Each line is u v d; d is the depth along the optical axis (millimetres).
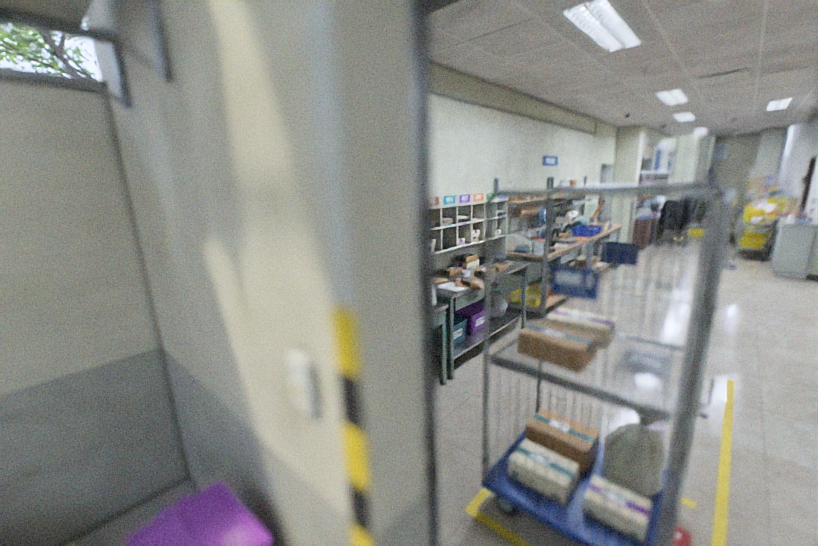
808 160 7809
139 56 1107
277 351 1044
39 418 1737
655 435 1791
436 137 3638
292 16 697
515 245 4707
